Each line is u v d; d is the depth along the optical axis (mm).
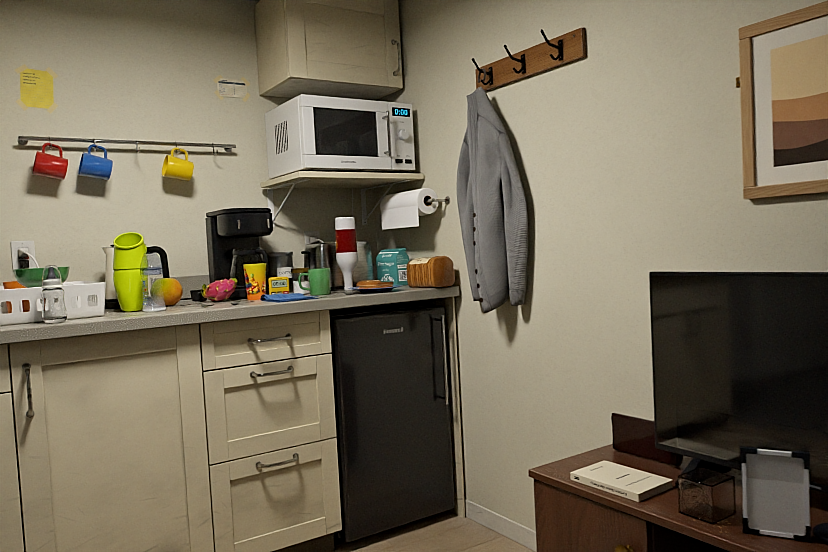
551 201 2147
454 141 2546
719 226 1674
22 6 2301
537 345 2246
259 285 2377
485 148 2264
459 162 2385
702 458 1527
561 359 2159
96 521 1908
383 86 2730
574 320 2100
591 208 2012
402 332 2483
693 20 1694
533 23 2159
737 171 1625
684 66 1723
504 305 2372
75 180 2396
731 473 1579
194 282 2609
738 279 1426
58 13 2361
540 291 2217
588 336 2057
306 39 2544
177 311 2038
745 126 1577
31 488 1811
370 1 2686
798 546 1203
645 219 1855
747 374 1423
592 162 1996
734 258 1647
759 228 1590
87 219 2419
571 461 1722
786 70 1499
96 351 1896
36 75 2324
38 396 1818
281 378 2203
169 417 2016
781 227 1547
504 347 2388
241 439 2131
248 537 2155
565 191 2094
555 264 2152
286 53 2512
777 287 1358
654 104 1805
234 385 2116
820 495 1424
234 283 2352
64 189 2377
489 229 2246
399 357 2477
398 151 2658
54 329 1806
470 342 2550
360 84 2677
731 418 1461
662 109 1786
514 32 2234
